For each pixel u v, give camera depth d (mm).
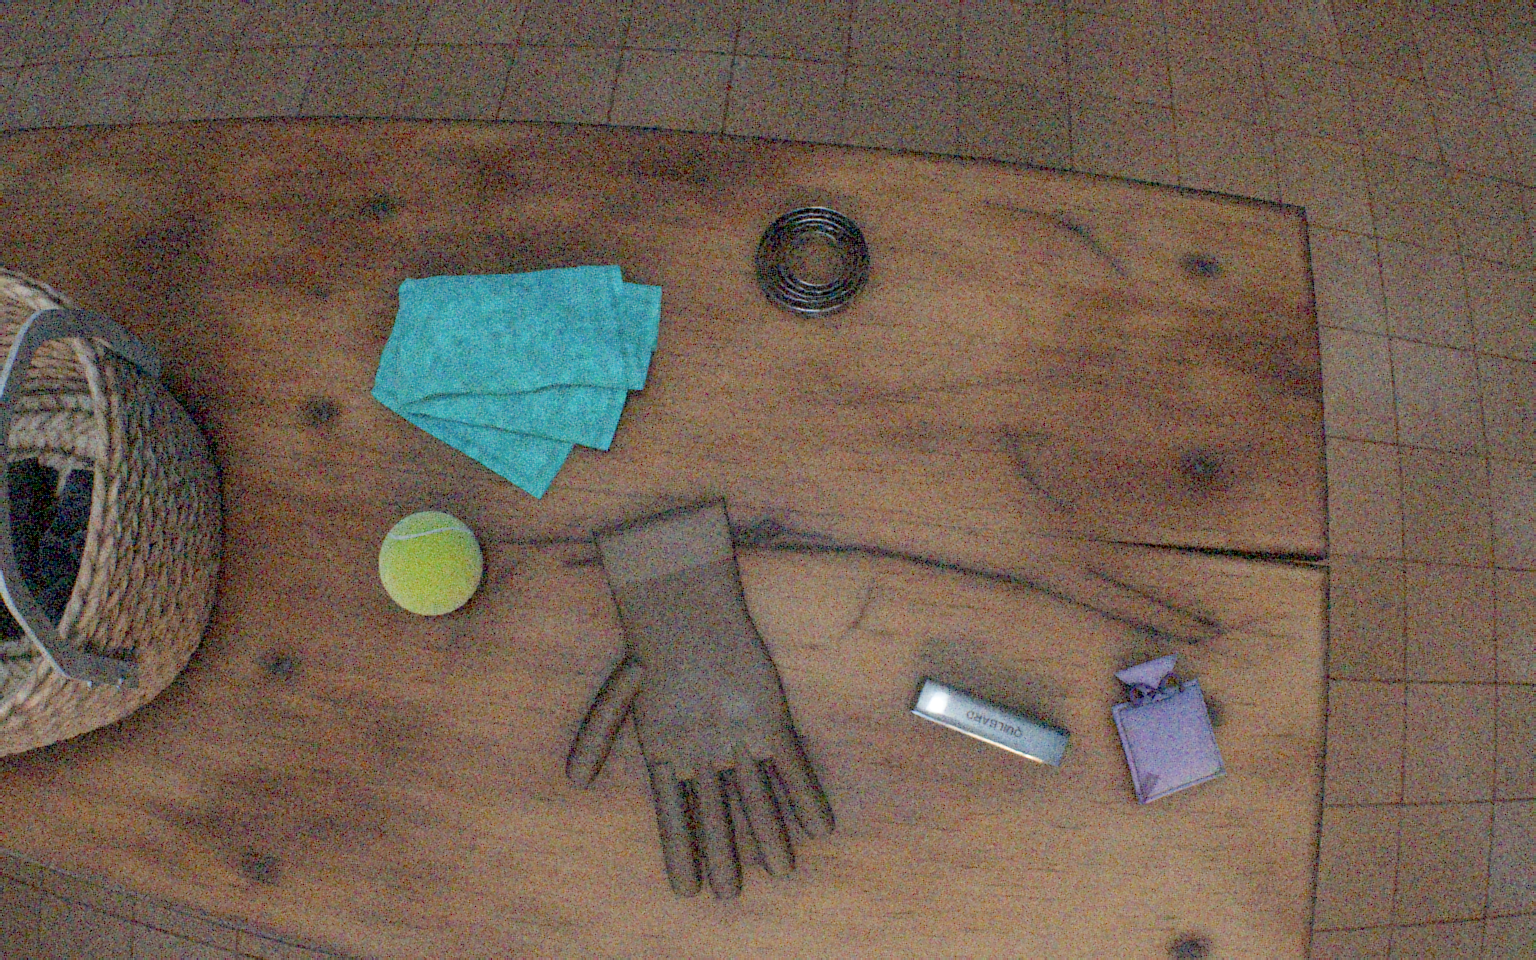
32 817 569
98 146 708
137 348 520
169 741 586
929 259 673
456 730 593
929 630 609
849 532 624
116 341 493
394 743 590
